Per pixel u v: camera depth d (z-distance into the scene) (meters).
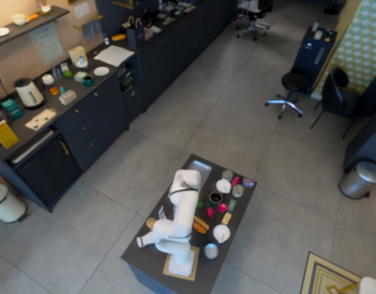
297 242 2.350
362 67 3.143
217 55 4.396
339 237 2.393
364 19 2.814
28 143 2.041
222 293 2.062
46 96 2.206
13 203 2.271
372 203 2.637
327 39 3.173
